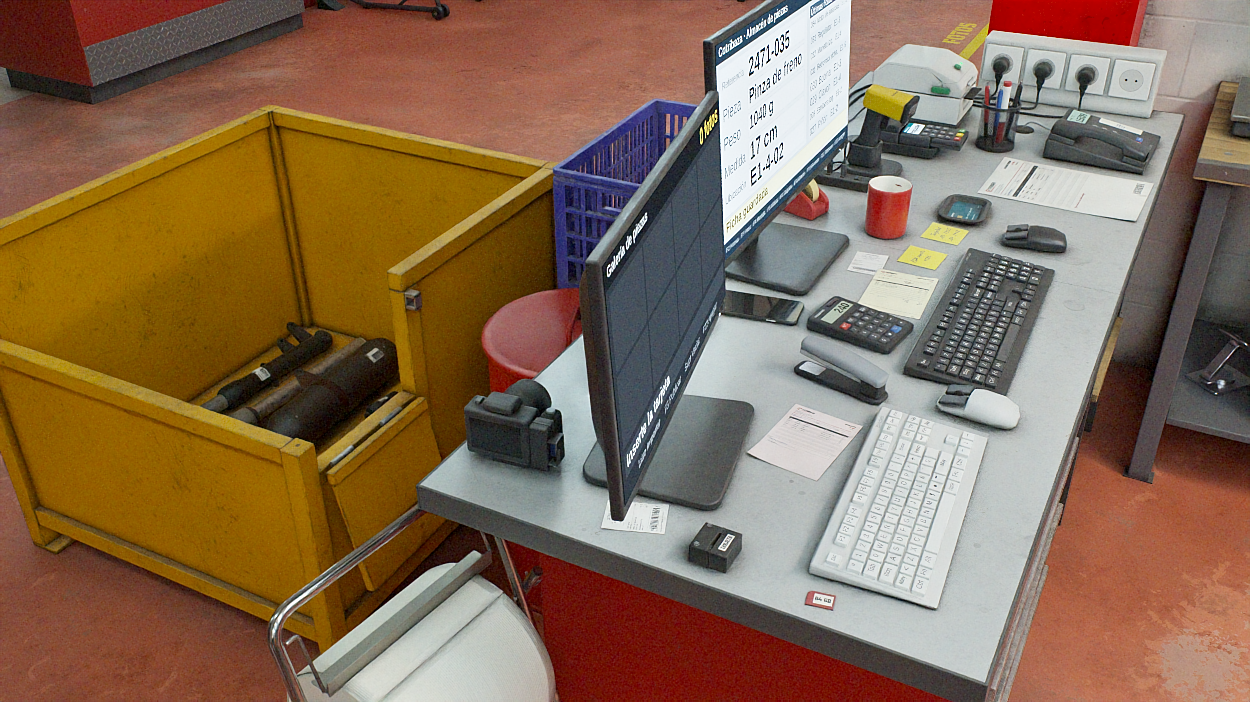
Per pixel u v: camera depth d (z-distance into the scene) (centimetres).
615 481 131.0
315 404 287.5
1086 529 279.9
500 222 255.5
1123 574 266.6
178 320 298.1
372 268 319.0
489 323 240.4
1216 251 316.4
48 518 269.4
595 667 190.0
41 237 257.3
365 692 150.2
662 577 139.9
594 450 158.2
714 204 164.2
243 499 230.7
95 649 249.4
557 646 192.1
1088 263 207.0
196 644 250.2
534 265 276.8
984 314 188.4
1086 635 250.4
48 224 256.5
